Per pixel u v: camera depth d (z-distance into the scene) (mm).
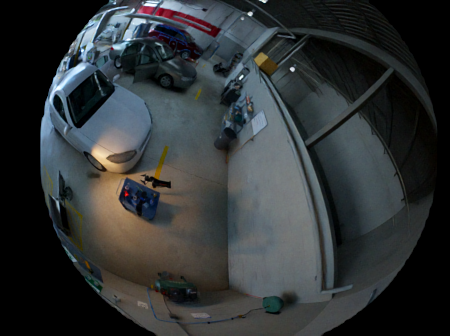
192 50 6167
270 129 3291
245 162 3639
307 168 2061
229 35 9959
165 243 1976
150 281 1156
